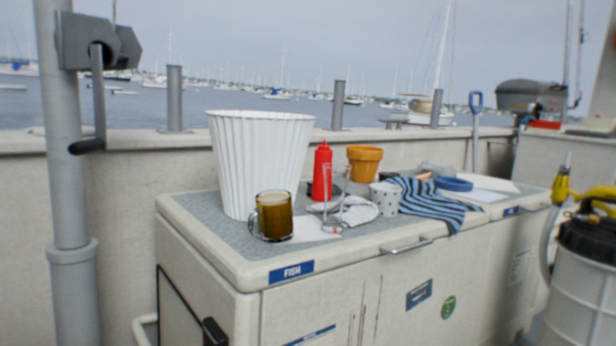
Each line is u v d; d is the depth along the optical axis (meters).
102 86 0.788
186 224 0.907
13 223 1.035
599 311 0.997
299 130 0.882
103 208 1.160
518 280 1.419
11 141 0.972
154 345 1.358
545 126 2.136
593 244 0.986
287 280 0.737
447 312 1.149
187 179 1.297
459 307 1.189
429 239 0.934
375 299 0.922
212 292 0.794
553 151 2.085
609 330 0.994
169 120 1.286
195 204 1.046
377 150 1.466
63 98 0.849
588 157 1.957
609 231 0.990
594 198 1.049
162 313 1.148
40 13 0.803
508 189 1.458
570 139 2.006
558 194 1.119
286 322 0.763
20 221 1.043
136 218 1.224
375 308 0.930
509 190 1.443
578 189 2.004
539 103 2.408
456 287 1.150
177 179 1.276
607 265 0.971
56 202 0.895
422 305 1.057
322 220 0.977
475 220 1.122
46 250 0.918
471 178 1.630
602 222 0.997
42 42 0.816
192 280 0.894
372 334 0.946
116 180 1.164
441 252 1.056
